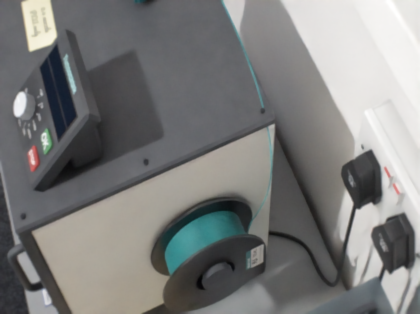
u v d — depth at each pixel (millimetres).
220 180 742
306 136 999
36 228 659
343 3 738
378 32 190
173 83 727
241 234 742
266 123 700
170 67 737
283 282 979
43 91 673
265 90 1145
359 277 943
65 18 780
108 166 681
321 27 821
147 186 690
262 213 841
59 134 641
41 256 700
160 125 701
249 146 718
